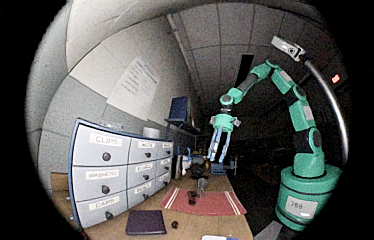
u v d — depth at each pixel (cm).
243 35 81.1
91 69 15.6
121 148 16.0
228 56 129.8
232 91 37.7
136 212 9.7
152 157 27.6
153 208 14.6
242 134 404.4
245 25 64.0
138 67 41.6
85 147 7.1
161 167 32.0
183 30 92.5
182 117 72.1
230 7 45.7
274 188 63.8
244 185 116.2
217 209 15.8
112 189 9.2
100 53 17.2
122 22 14.8
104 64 20.9
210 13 61.4
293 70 87.9
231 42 100.4
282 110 233.9
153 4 14.5
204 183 36.7
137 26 31.3
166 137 72.5
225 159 379.4
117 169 13.0
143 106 48.4
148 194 19.8
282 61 88.1
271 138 316.0
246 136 391.1
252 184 110.0
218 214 13.2
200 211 15.6
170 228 7.7
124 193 11.7
